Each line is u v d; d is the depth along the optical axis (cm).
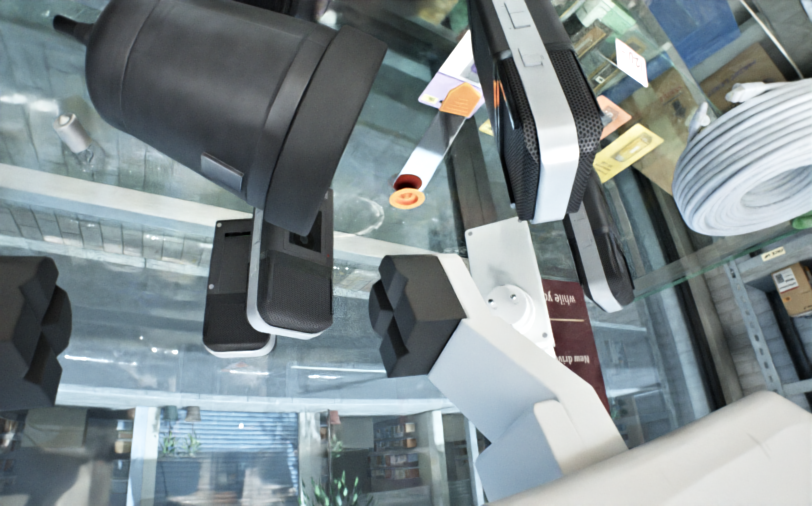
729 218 33.3
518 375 6.5
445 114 28.0
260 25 12.0
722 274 146.5
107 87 11.6
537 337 36.1
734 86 26.1
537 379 6.2
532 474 5.7
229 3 12.4
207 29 11.5
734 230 35.2
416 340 7.0
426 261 7.7
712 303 146.2
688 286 144.5
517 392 6.6
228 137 12.1
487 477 6.7
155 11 11.3
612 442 5.7
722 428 5.5
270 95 11.7
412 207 36.9
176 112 11.9
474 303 7.2
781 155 24.8
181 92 11.6
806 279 100.1
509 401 6.8
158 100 11.7
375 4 20.3
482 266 40.8
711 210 31.7
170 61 11.3
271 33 12.0
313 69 11.9
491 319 7.0
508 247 40.4
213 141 12.3
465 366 7.2
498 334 6.8
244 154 12.4
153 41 11.2
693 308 139.4
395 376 7.7
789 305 103.1
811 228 121.4
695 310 139.8
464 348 7.0
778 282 106.6
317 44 12.3
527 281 38.4
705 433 5.4
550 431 5.6
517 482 6.0
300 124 11.7
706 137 28.6
